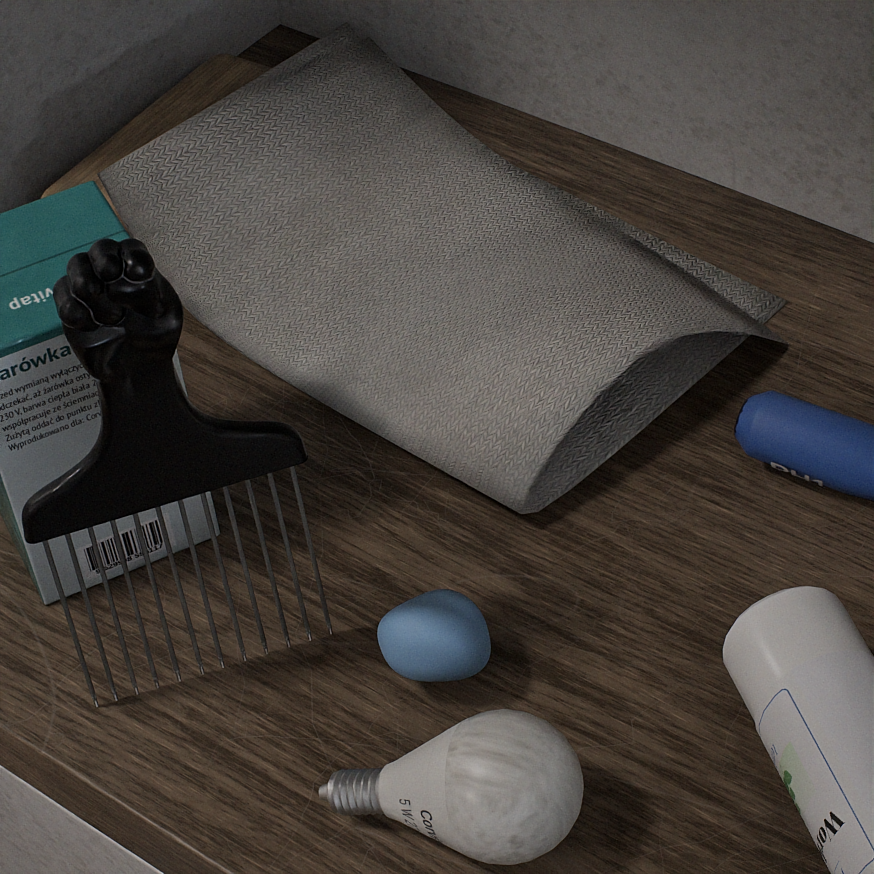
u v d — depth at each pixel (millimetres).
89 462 584
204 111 809
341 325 770
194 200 798
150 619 679
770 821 600
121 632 635
